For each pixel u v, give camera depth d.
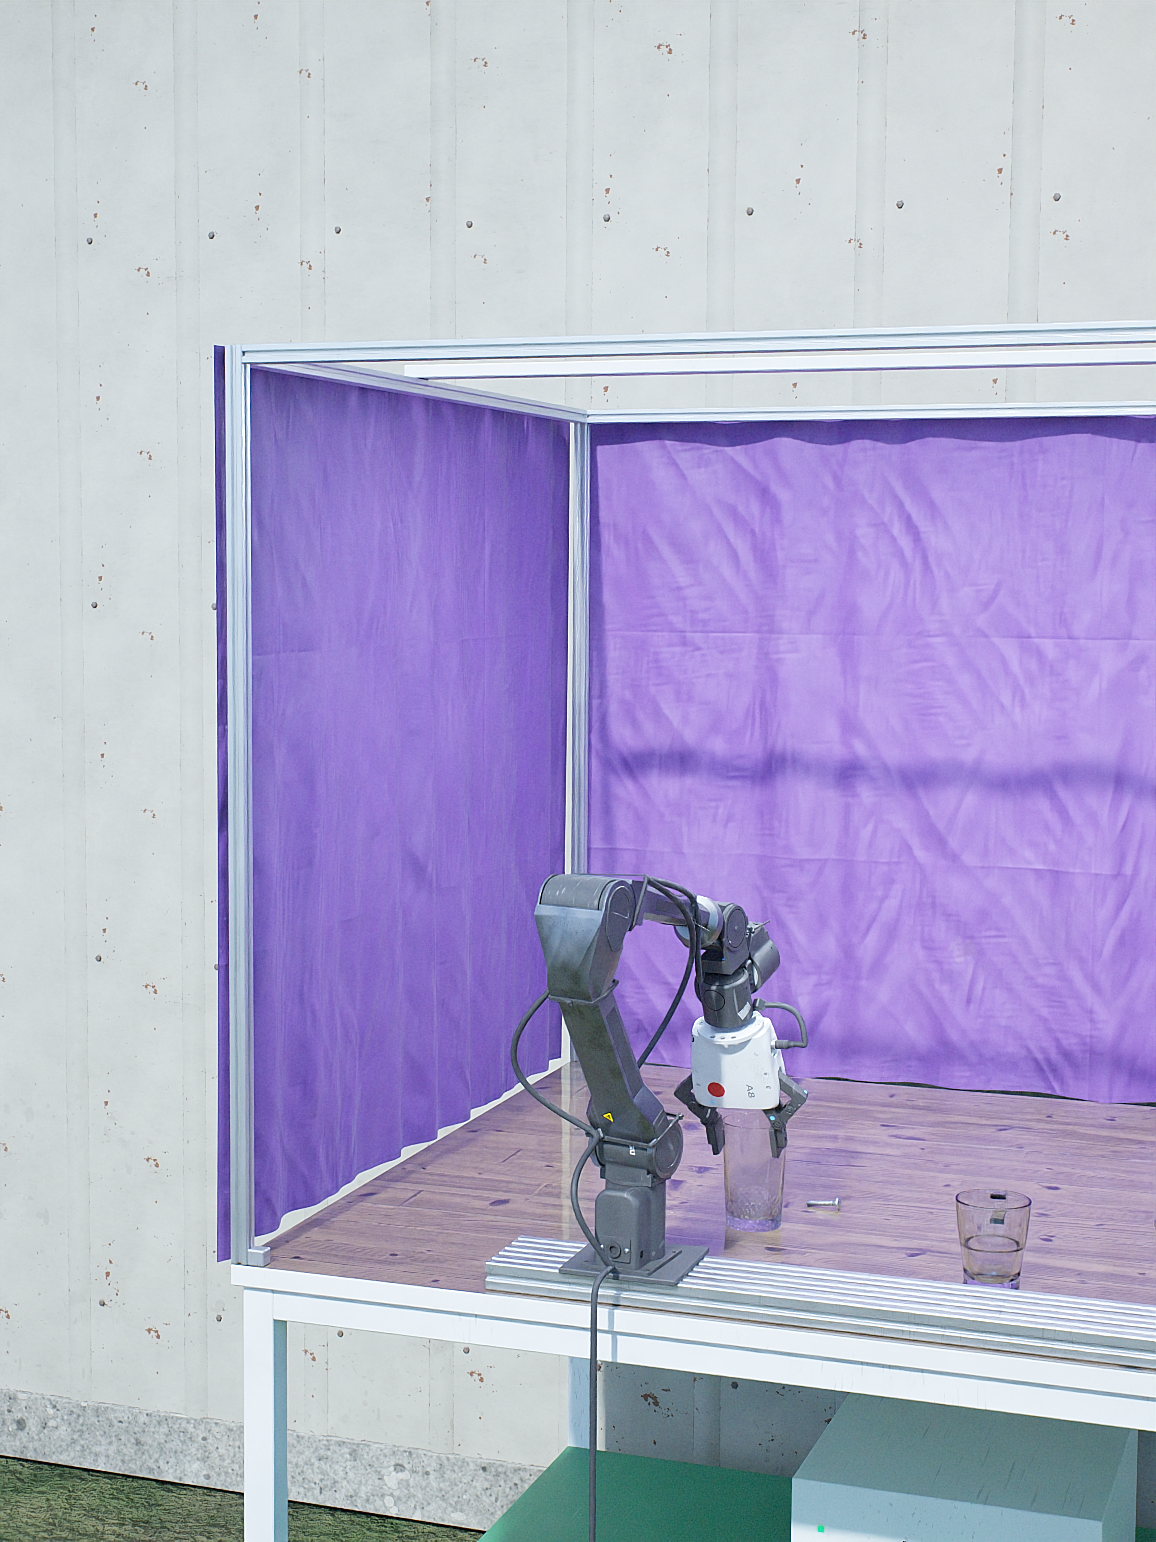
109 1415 4.115
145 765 3.993
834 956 3.517
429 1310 2.513
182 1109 4.024
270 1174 2.689
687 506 3.524
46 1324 4.154
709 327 3.589
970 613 3.399
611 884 2.335
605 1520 3.367
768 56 3.527
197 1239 4.026
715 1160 3.034
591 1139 2.472
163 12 3.864
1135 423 3.305
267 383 2.607
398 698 3.016
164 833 3.991
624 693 3.586
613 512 3.568
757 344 2.297
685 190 3.588
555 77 3.643
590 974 2.335
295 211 3.812
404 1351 3.916
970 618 3.399
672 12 3.572
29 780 4.074
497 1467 3.866
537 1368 3.836
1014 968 3.432
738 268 3.569
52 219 3.966
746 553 3.508
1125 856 3.353
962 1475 2.810
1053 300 3.414
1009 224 3.426
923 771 3.444
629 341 2.340
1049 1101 3.381
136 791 4.003
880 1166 3.011
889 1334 2.348
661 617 3.546
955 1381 2.327
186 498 3.915
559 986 2.353
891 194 3.481
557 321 3.675
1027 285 3.417
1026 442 3.352
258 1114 2.668
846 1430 2.951
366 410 2.870
